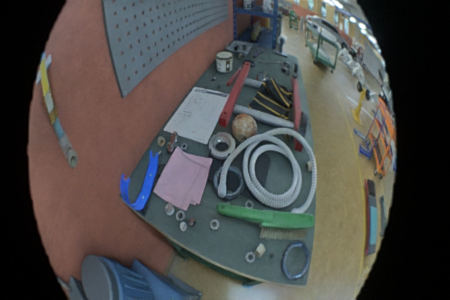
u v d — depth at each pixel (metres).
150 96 0.545
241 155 0.534
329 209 1.103
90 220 0.334
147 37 0.424
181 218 0.413
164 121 0.668
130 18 0.326
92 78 0.284
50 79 0.131
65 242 0.204
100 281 0.216
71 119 0.242
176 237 0.390
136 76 0.433
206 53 0.907
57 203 0.196
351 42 7.794
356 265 0.590
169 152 0.535
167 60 0.585
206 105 0.716
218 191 0.428
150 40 0.442
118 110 0.411
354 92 2.543
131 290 0.296
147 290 0.381
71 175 0.259
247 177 0.462
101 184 0.382
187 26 0.619
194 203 0.447
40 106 0.110
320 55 3.131
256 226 0.393
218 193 0.425
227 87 0.808
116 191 0.453
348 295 0.417
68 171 0.247
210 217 0.421
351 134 1.639
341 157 1.428
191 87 0.833
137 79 0.441
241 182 0.459
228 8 1.071
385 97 1.735
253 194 0.440
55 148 0.193
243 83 0.745
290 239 0.352
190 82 0.810
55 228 0.168
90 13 0.189
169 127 0.646
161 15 0.446
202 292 0.884
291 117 0.644
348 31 7.318
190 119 0.665
